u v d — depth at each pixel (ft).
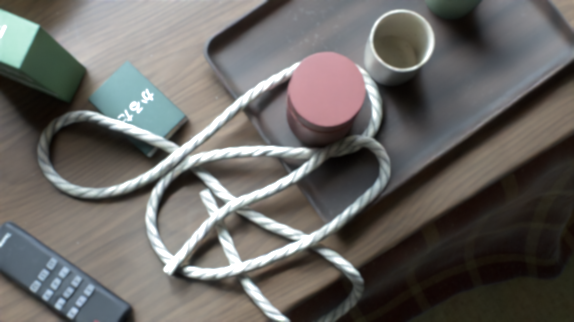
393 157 2.451
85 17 2.523
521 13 2.533
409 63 2.465
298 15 2.520
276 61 2.494
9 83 2.485
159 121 2.407
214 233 2.420
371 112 2.473
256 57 2.495
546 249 3.491
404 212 2.441
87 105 2.478
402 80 2.347
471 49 2.511
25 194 2.430
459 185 2.457
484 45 2.514
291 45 2.503
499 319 3.656
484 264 3.614
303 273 2.406
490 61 2.506
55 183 2.402
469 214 2.544
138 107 2.413
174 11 2.532
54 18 2.521
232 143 2.466
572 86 2.514
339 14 2.522
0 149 2.451
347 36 2.511
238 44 2.501
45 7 2.526
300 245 2.350
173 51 2.510
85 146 2.457
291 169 2.400
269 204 2.438
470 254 3.561
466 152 2.474
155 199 2.396
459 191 2.454
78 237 2.411
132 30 2.519
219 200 2.437
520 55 2.511
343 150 2.414
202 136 2.371
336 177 2.438
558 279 3.690
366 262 2.427
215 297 2.390
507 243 3.541
